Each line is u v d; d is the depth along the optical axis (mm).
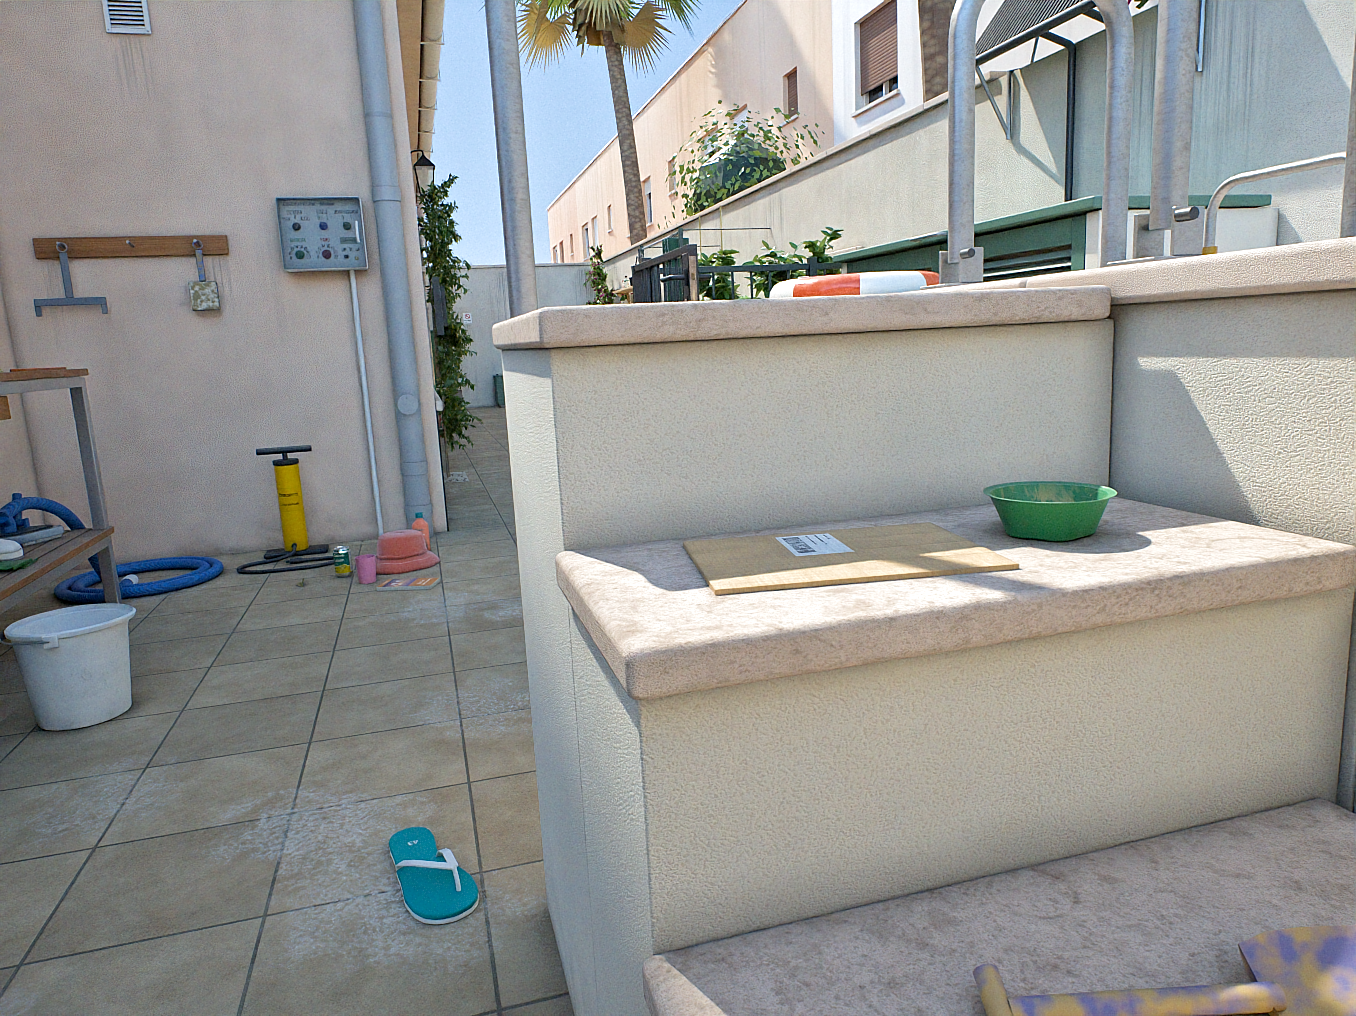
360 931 1356
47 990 1262
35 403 3779
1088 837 707
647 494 856
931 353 915
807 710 620
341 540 4204
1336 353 744
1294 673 741
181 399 3927
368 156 3980
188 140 3782
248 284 3929
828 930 627
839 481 909
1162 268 884
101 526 3142
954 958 593
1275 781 754
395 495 4239
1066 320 936
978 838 678
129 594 3361
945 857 672
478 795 1751
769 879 633
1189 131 973
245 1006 1211
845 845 646
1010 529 793
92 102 3668
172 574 3728
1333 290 740
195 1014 1201
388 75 3951
